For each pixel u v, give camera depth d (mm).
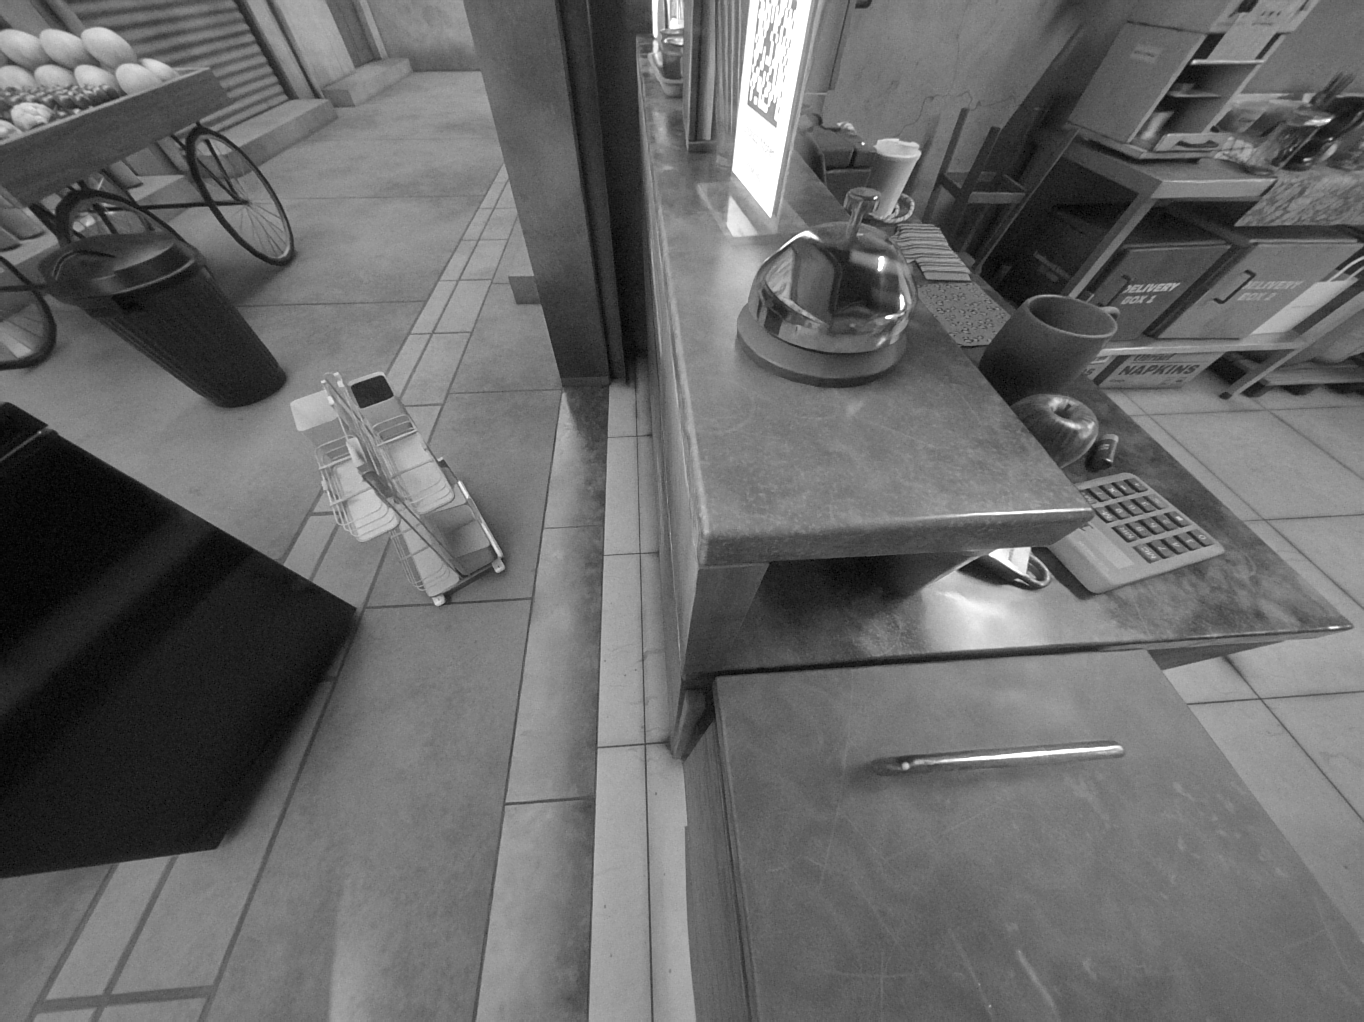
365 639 1236
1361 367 2068
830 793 261
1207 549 353
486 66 1083
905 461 159
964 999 210
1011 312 606
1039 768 269
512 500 1547
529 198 1327
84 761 702
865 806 257
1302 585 348
